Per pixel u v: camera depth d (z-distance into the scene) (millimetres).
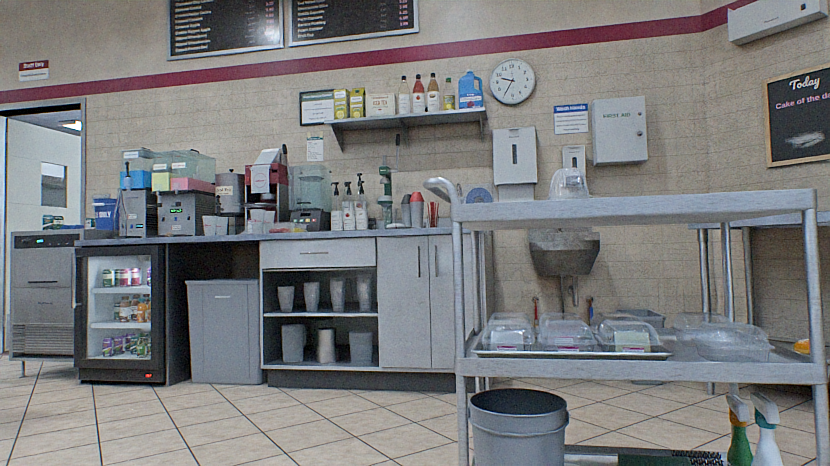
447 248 2783
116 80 4115
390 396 2771
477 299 1608
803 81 2775
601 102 3225
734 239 3077
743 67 3041
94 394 2969
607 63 3354
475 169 3500
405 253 2829
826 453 1013
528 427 1171
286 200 3585
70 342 3420
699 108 3230
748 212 1079
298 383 3007
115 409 2657
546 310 3367
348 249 2897
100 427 2374
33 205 4750
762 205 1050
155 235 3442
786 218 2329
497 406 1394
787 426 2162
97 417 2528
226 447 2082
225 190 3565
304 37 3786
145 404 2735
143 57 4075
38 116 6988
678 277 3213
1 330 4424
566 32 3414
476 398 1355
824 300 2705
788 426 2162
